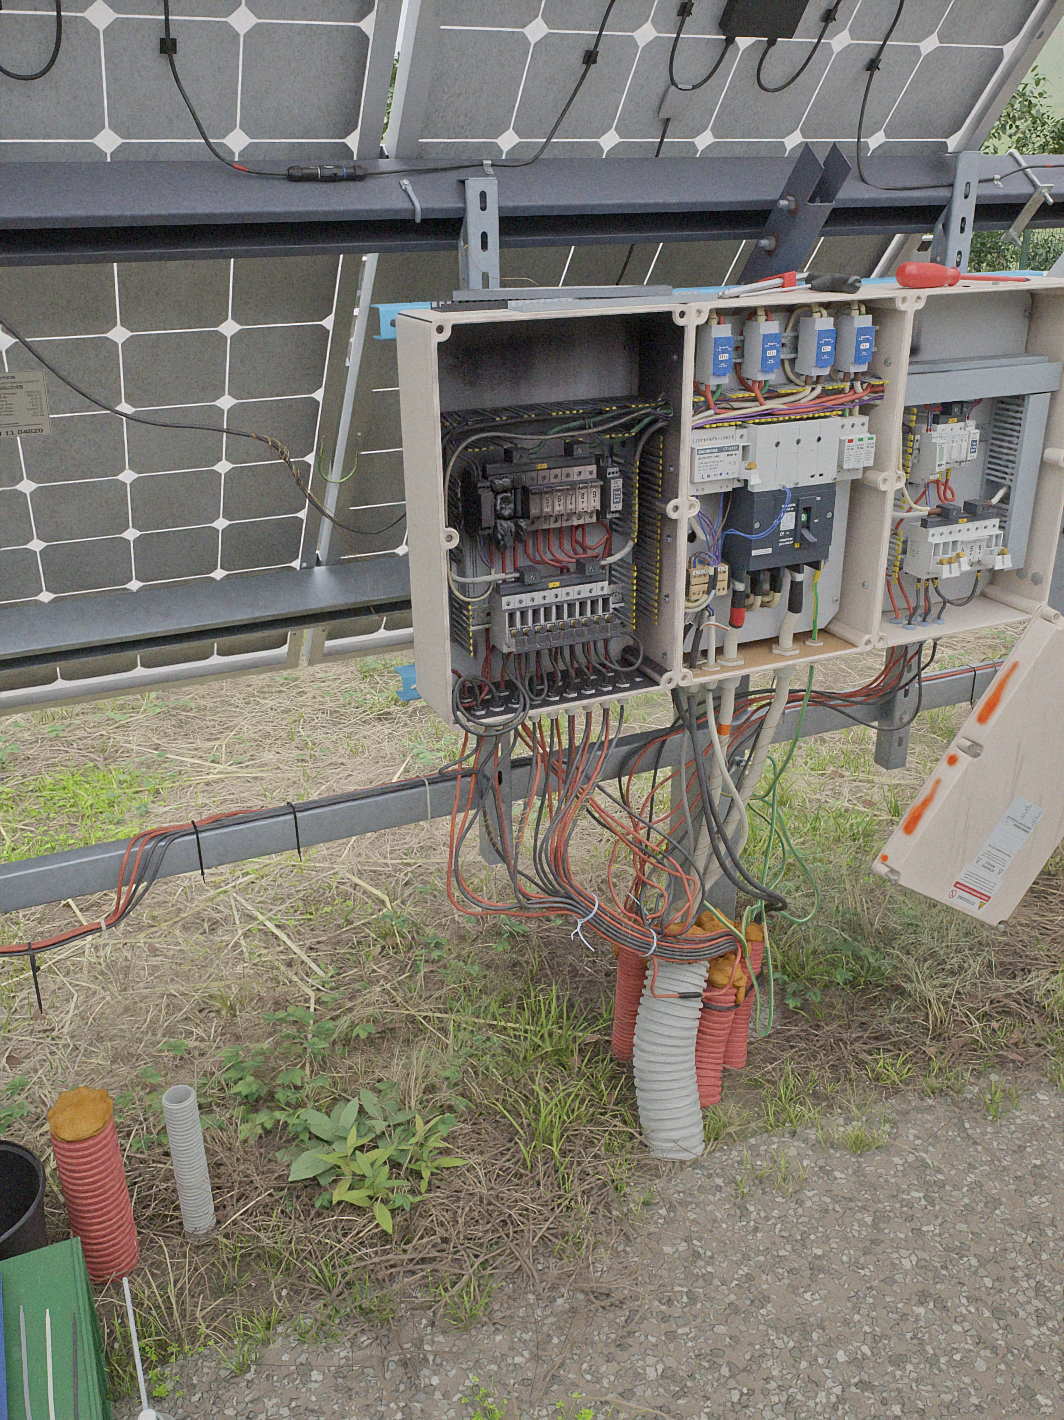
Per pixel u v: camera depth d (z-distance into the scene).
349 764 3.438
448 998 2.384
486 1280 1.798
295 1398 1.659
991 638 4.303
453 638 1.721
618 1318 1.765
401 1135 2.023
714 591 1.735
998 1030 2.323
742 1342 1.728
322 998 2.343
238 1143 1.996
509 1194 1.944
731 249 2.011
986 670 2.340
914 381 1.795
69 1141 1.720
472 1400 1.652
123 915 1.759
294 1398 1.659
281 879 2.845
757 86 1.731
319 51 1.464
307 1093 2.178
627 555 1.796
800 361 1.701
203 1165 1.864
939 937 2.597
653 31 1.594
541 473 1.633
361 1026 2.238
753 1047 2.320
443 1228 1.928
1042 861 2.224
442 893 2.782
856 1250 1.874
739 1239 1.897
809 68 1.734
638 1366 1.696
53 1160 2.077
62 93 1.405
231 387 1.909
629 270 1.975
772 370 1.655
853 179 1.826
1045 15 1.768
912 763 3.440
